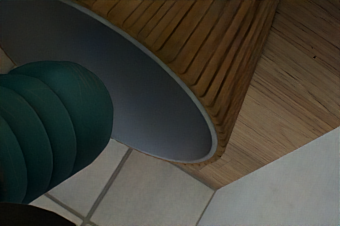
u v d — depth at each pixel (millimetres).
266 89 373
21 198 63
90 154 73
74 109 69
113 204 576
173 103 240
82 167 74
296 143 415
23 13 219
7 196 61
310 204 639
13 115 62
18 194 62
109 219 571
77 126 69
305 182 646
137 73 250
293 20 295
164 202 589
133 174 590
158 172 597
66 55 241
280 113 390
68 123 68
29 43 229
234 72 179
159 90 245
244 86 188
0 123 61
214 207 611
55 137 66
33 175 63
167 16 158
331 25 281
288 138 416
